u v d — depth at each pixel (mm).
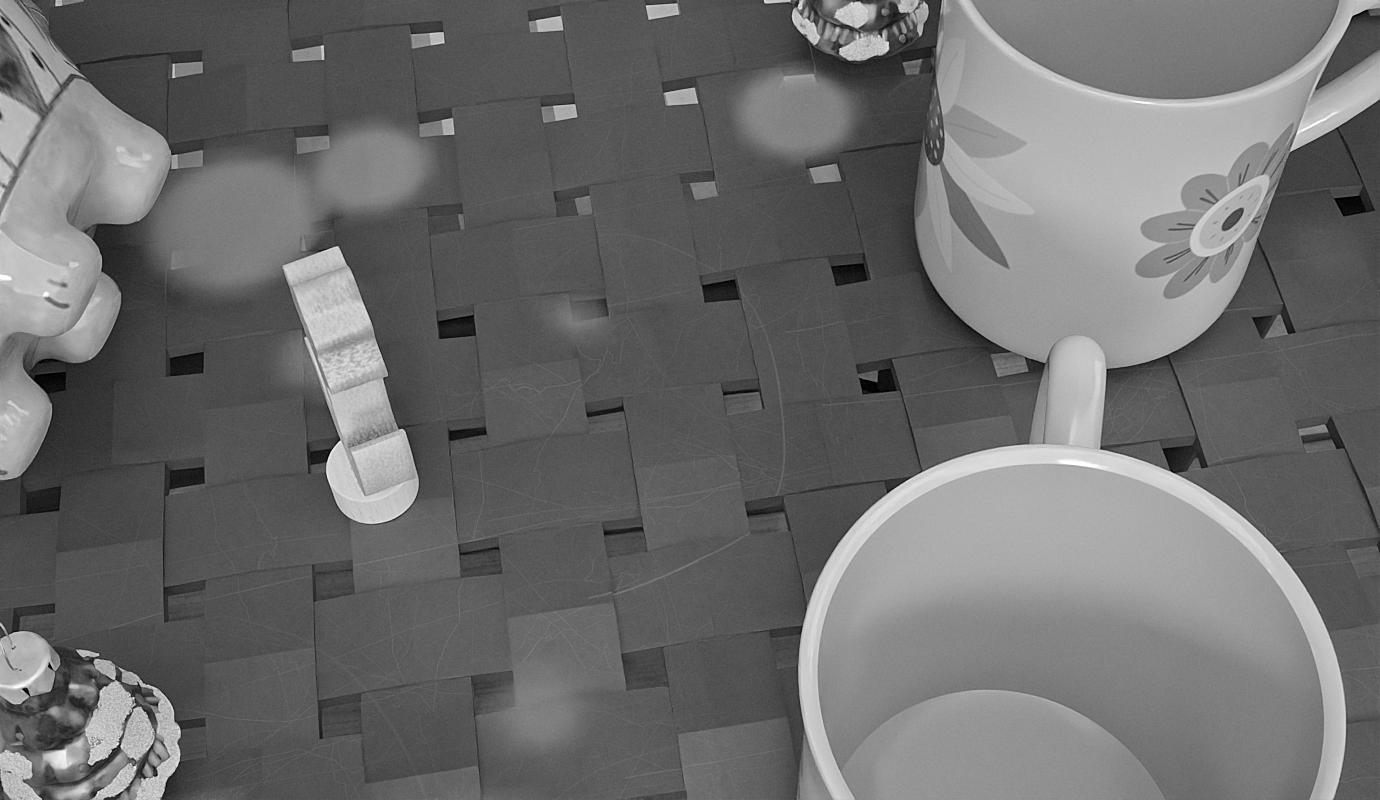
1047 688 379
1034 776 372
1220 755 338
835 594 302
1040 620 357
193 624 410
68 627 410
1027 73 366
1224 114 362
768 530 1248
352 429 401
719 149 487
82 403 443
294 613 411
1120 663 357
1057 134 375
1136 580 333
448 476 431
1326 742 284
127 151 403
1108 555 331
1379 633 406
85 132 392
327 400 409
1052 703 381
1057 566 339
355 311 361
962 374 447
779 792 387
